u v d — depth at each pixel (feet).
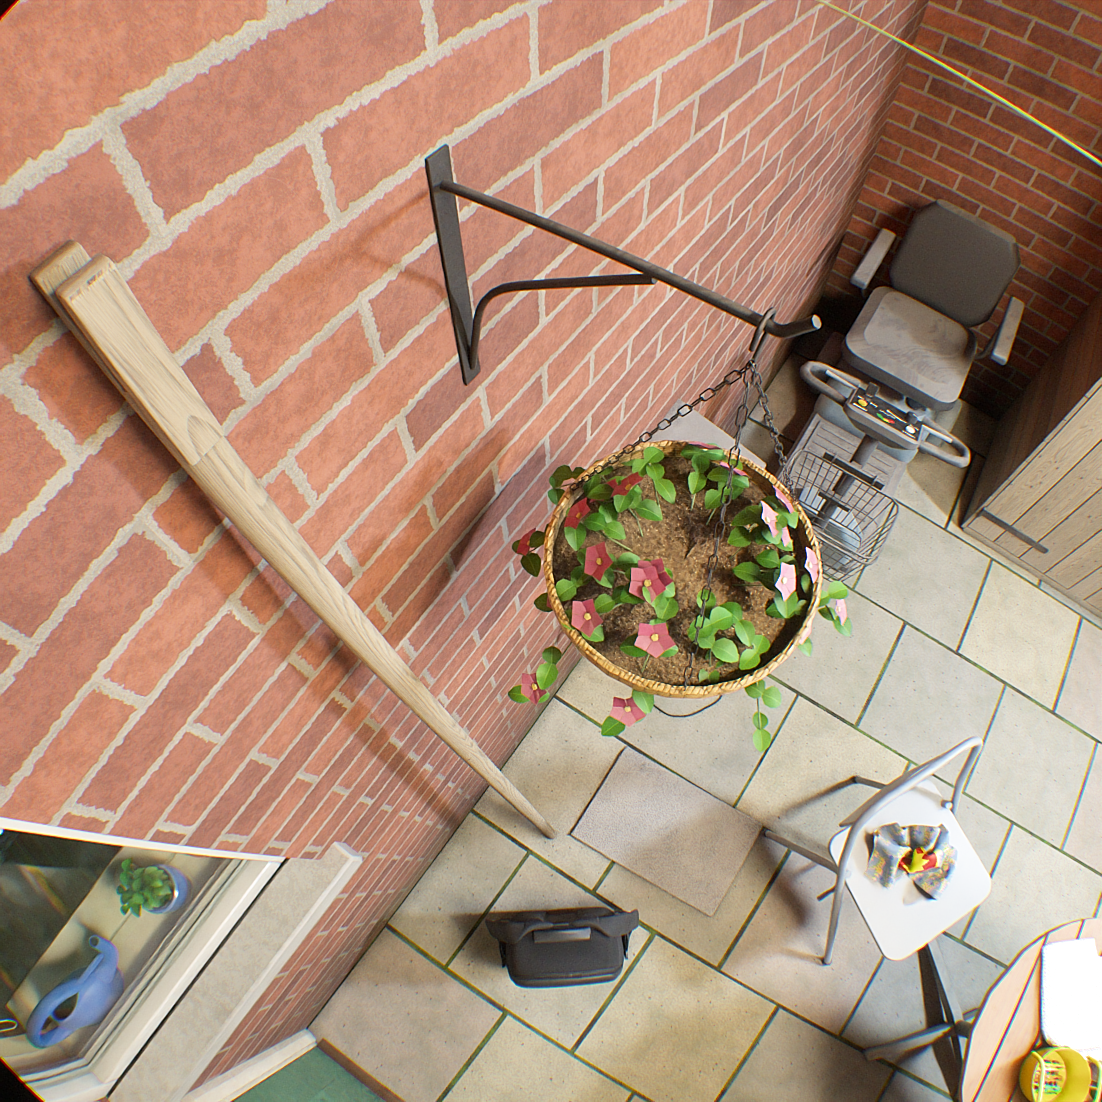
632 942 6.231
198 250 1.143
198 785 2.091
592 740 7.162
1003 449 8.004
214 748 2.079
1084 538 7.016
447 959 6.132
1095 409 5.779
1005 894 6.295
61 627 1.282
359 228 1.486
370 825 4.072
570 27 1.654
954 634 7.671
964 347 7.259
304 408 1.674
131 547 1.376
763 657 2.336
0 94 0.683
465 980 6.042
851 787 6.905
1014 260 6.560
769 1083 5.544
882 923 4.973
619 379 3.699
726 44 2.492
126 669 1.536
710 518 2.533
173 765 1.907
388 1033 5.765
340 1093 5.023
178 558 1.533
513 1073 5.623
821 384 5.646
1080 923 4.128
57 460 1.096
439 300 1.925
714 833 6.688
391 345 1.849
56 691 1.341
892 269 7.522
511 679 5.268
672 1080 5.590
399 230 1.608
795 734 7.178
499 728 5.873
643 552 2.507
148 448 1.290
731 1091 5.522
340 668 2.621
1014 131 6.010
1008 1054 3.745
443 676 3.792
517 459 3.077
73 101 0.777
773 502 2.468
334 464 1.916
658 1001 5.960
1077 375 6.252
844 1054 5.642
